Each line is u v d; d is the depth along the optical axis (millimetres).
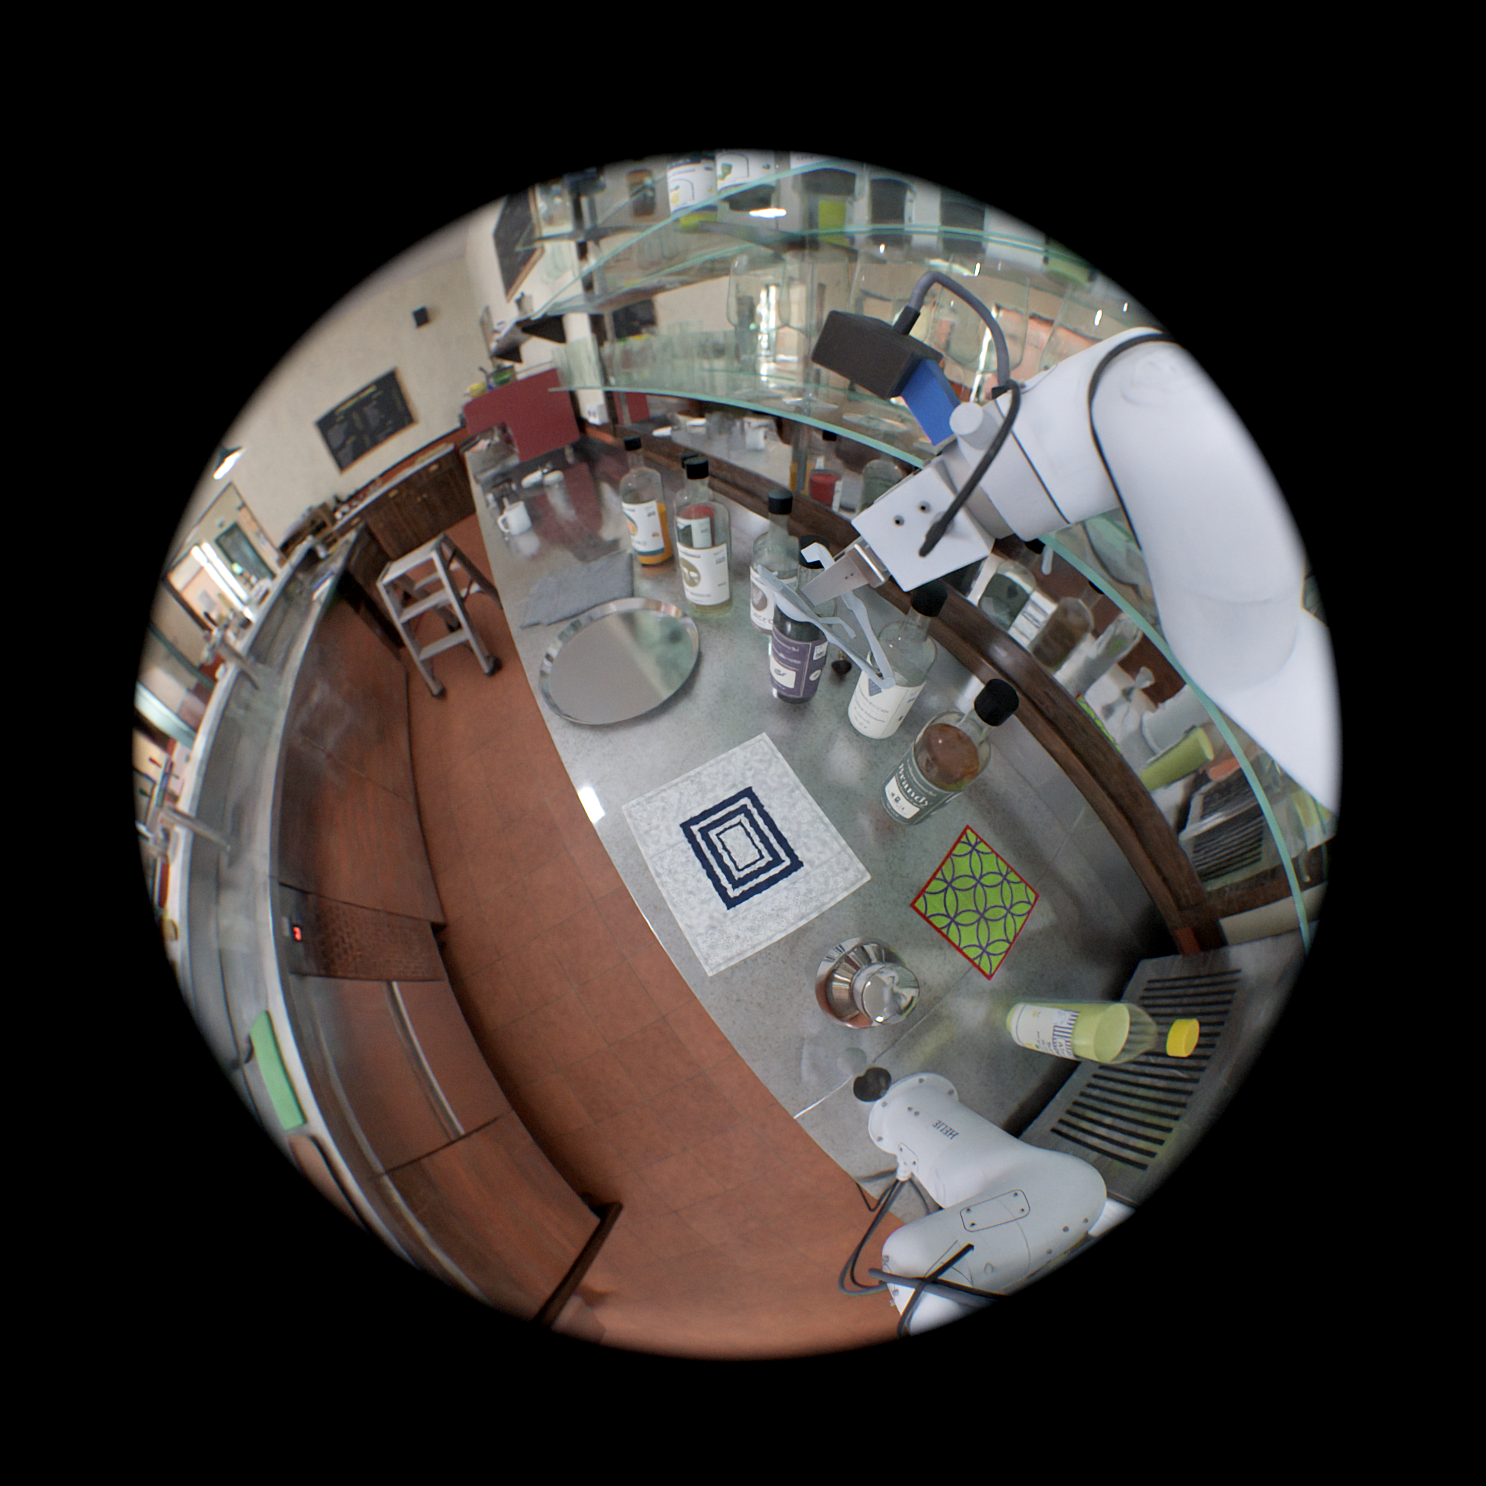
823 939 426
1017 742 492
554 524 933
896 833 485
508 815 1454
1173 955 277
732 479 728
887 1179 254
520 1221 364
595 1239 451
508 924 1237
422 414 1957
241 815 474
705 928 434
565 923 1249
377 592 1713
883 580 202
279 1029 249
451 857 1360
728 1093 957
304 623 964
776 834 488
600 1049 1028
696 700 595
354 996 534
